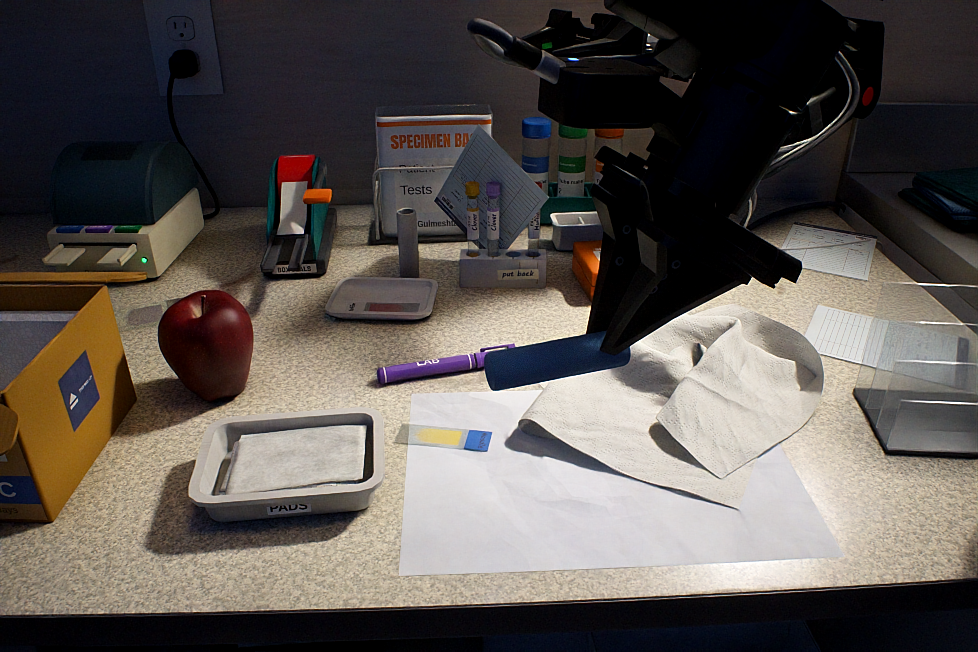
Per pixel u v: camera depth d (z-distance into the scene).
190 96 1.020
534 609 0.486
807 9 0.358
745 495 0.568
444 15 0.987
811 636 0.895
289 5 0.971
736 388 0.656
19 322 0.620
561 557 0.516
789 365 0.701
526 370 0.422
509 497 0.568
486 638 1.137
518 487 0.577
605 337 0.428
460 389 0.691
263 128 1.045
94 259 0.865
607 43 0.677
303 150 1.063
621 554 0.518
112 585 0.493
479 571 0.505
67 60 0.988
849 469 0.593
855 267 0.911
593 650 0.883
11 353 0.634
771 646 0.979
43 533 0.533
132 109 1.024
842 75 0.946
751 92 0.371
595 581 0.498
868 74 0.935
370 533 0.536
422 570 0.506
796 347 0.715
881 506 0.556
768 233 1.005
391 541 0.529
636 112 0.360
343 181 1.087
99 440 0.609
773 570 0.505
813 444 0.621
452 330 0.783
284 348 0.753
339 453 0.576
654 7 0.358
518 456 0.609
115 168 0.862
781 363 0.703
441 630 0.492
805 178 1.117
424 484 0.580
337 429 0.601
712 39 0.363
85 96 1.012
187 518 0.548
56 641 0.483
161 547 0.523
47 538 0.529
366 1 0.974
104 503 0.560
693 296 0.415
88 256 0.864
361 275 0.895
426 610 0.482
